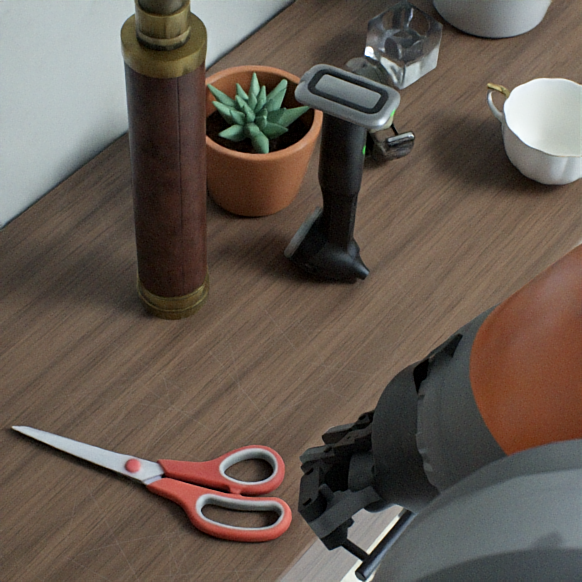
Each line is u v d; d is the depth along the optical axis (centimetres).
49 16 102.5
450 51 125.7
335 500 63.0
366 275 106.1
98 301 104.8
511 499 28.4
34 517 92.6
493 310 51.7
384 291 106.9
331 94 93.1
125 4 109.7
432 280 107.8
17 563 90.3
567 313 42.0
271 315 104.8
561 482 28.3
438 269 108.6
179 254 98.4
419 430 55.1
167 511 93.4
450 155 116.9
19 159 108.9
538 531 26.6
